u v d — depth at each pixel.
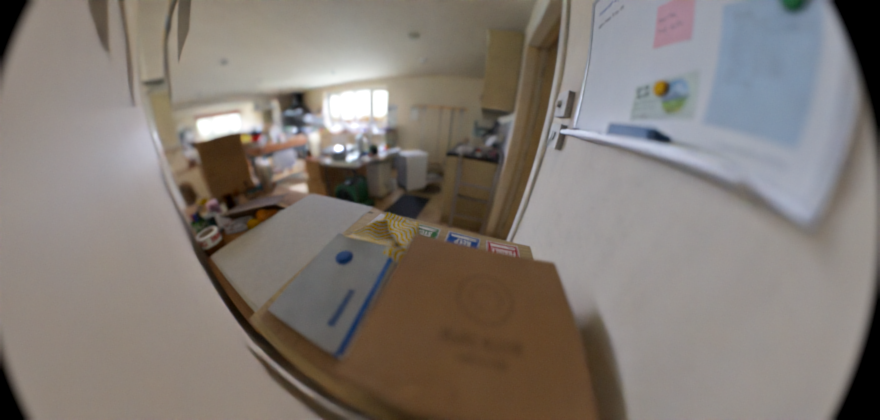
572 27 0.309
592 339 0.180
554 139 0.461
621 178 0.202
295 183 3.030
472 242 0.506
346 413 0.209
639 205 0.160
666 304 0.086
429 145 3.911
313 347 0.210
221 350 0.093
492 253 0.301
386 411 0.155
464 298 0.216
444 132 3.659
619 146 0.184
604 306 0.184
